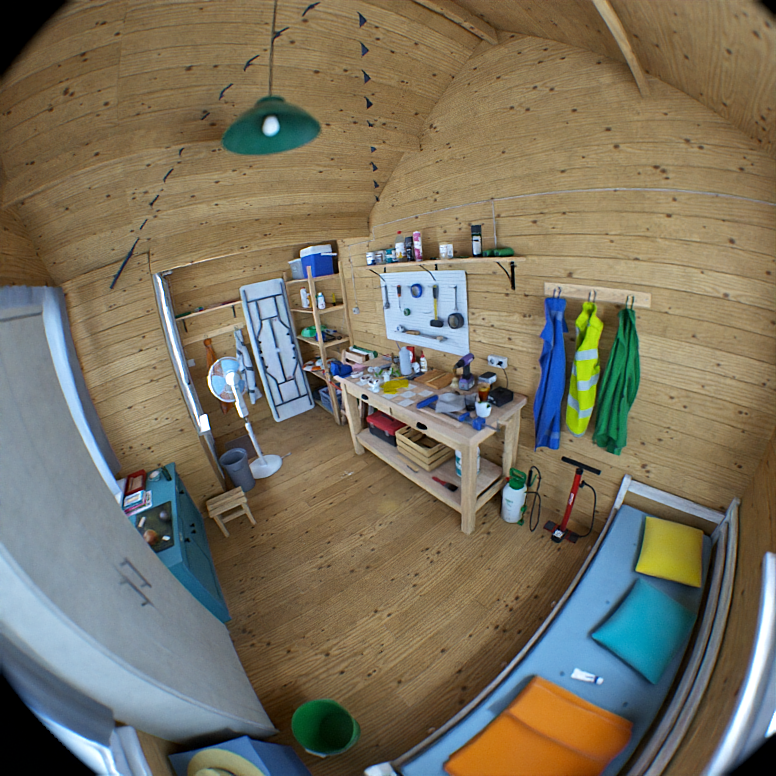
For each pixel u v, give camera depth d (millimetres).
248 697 698
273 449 3101
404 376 2367
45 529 268
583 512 1758
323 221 2295
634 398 1318
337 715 786
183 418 1875
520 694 633
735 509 838
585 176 1147
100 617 296
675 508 1214
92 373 1315
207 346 3044
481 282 1892
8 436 231
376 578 1630
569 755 324
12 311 289
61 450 477
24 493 237
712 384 969
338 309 3533
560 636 831
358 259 2884
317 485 2525
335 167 1819
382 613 1391
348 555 1811
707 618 548
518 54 1021
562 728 421
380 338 3017
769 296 636
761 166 440
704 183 714
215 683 579
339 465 2789
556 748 370
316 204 2087
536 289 1611
